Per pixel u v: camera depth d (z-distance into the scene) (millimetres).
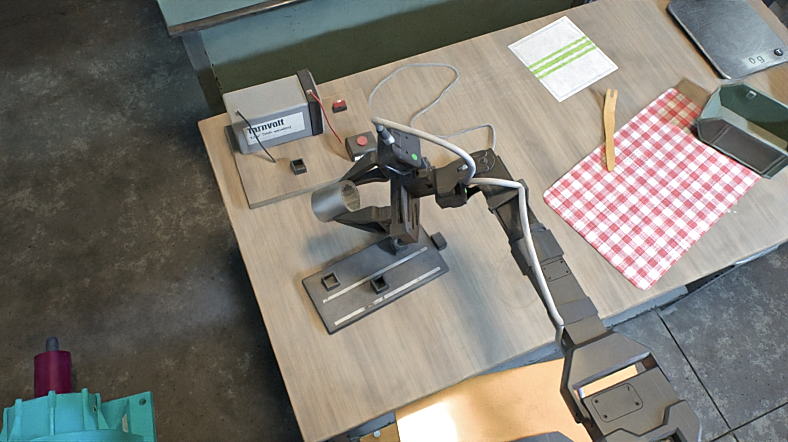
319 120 992
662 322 1842
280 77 1455
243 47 1318
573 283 632
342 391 857
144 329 1764
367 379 866
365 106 1060
